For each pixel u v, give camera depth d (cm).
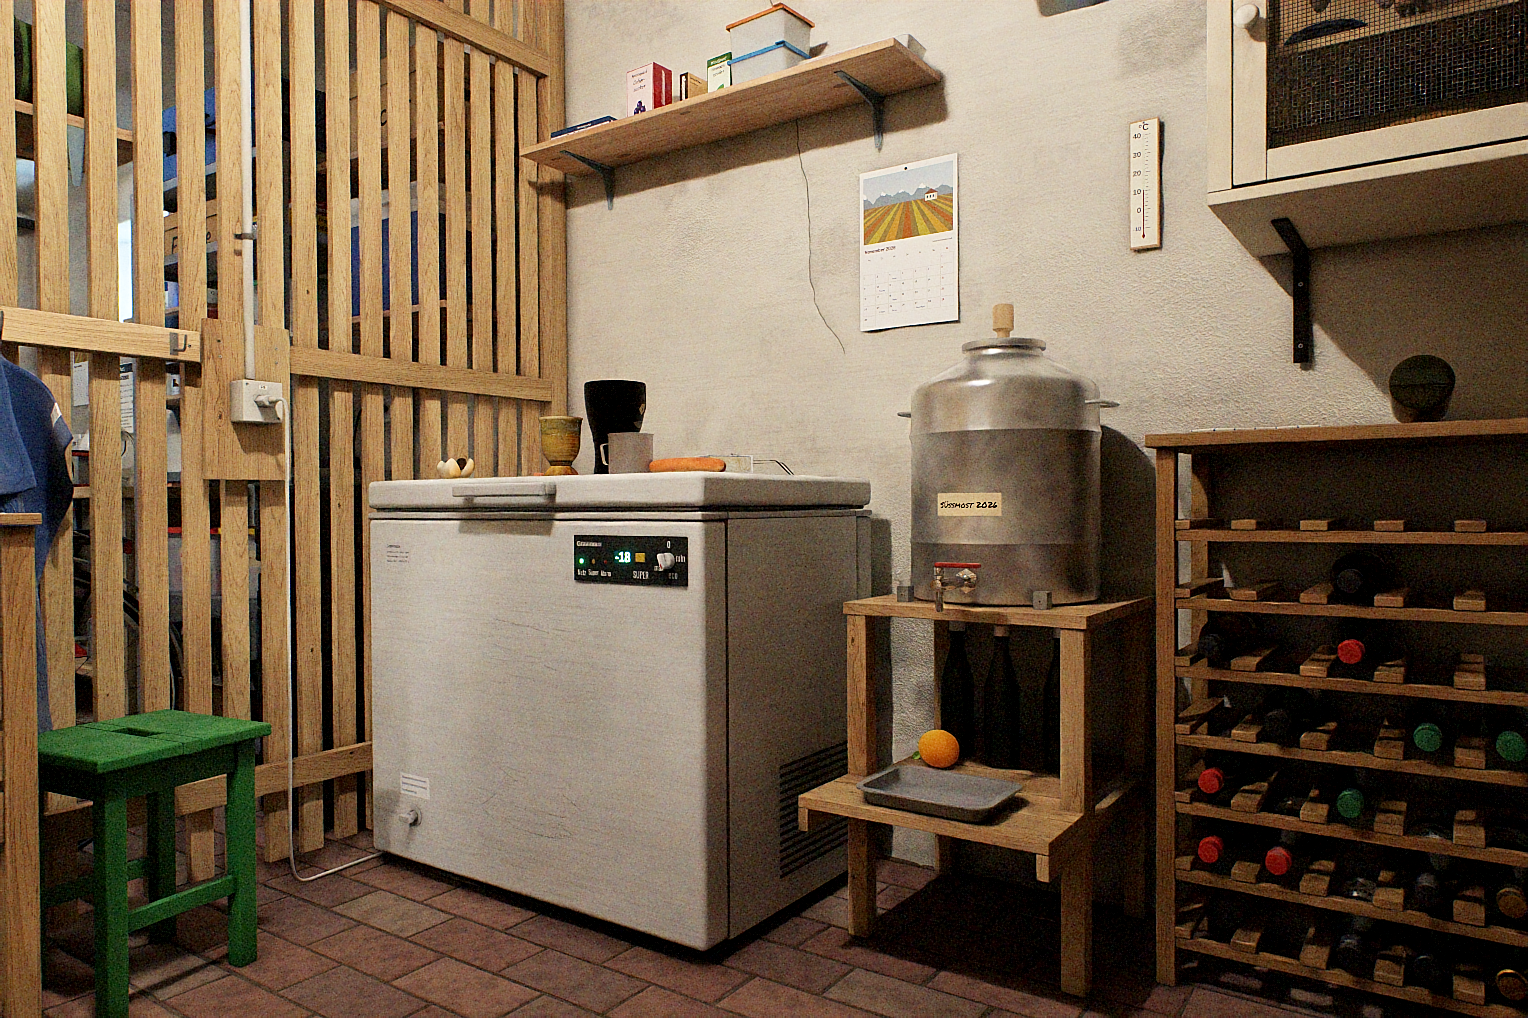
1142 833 194.6
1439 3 168.9
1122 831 201.8
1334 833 154.2
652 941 187.0
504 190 272.7
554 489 191.8
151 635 199.7
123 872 158.6
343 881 217.4
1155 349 197.1
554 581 193.5
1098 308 203.1
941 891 209.6
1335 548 180.0
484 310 267.2
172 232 340.9
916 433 189.2
